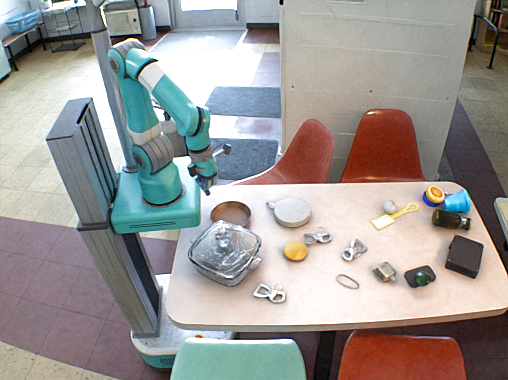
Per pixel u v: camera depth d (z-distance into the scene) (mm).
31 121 3726
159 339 1575
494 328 1689
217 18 5430
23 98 4226
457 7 1458
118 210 1191
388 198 1432
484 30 4338
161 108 2167
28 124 3682
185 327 1104
